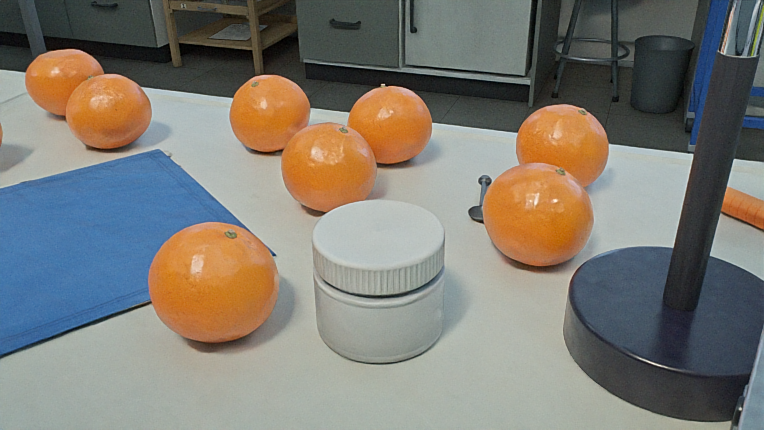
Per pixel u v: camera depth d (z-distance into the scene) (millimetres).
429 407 313
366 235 335
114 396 323
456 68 3167
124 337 359
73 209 471
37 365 342
